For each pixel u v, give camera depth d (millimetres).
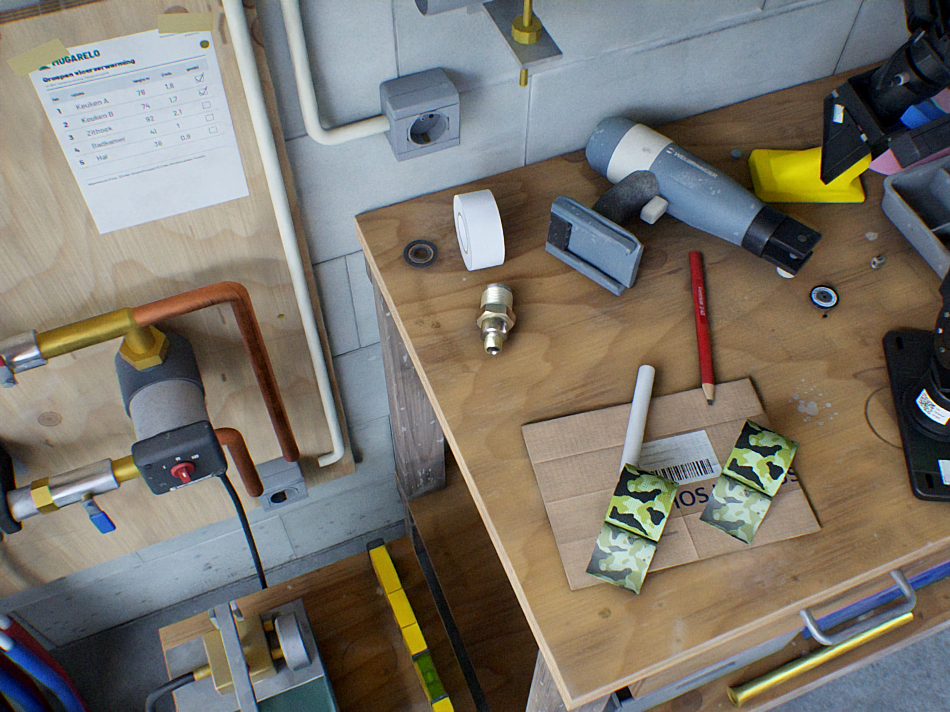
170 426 978
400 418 1341
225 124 884
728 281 1025
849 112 1004
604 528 833
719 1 1037
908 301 1011
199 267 1021
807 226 1069
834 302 1003
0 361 892
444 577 1499
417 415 1353
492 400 939
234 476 1395
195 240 987
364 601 1297
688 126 1159
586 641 806
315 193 1028
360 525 1746
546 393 944
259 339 1060
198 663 1127
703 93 1150
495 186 1100
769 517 865
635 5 993
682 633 810
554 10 956
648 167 1035
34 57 758
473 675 1650
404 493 1575
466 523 1551
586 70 1041
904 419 916
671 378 955
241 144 911
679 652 801
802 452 909
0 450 1109
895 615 934
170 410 989
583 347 975
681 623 815
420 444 1427
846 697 1634
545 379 953
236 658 1057
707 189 1012
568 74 1035
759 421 921
